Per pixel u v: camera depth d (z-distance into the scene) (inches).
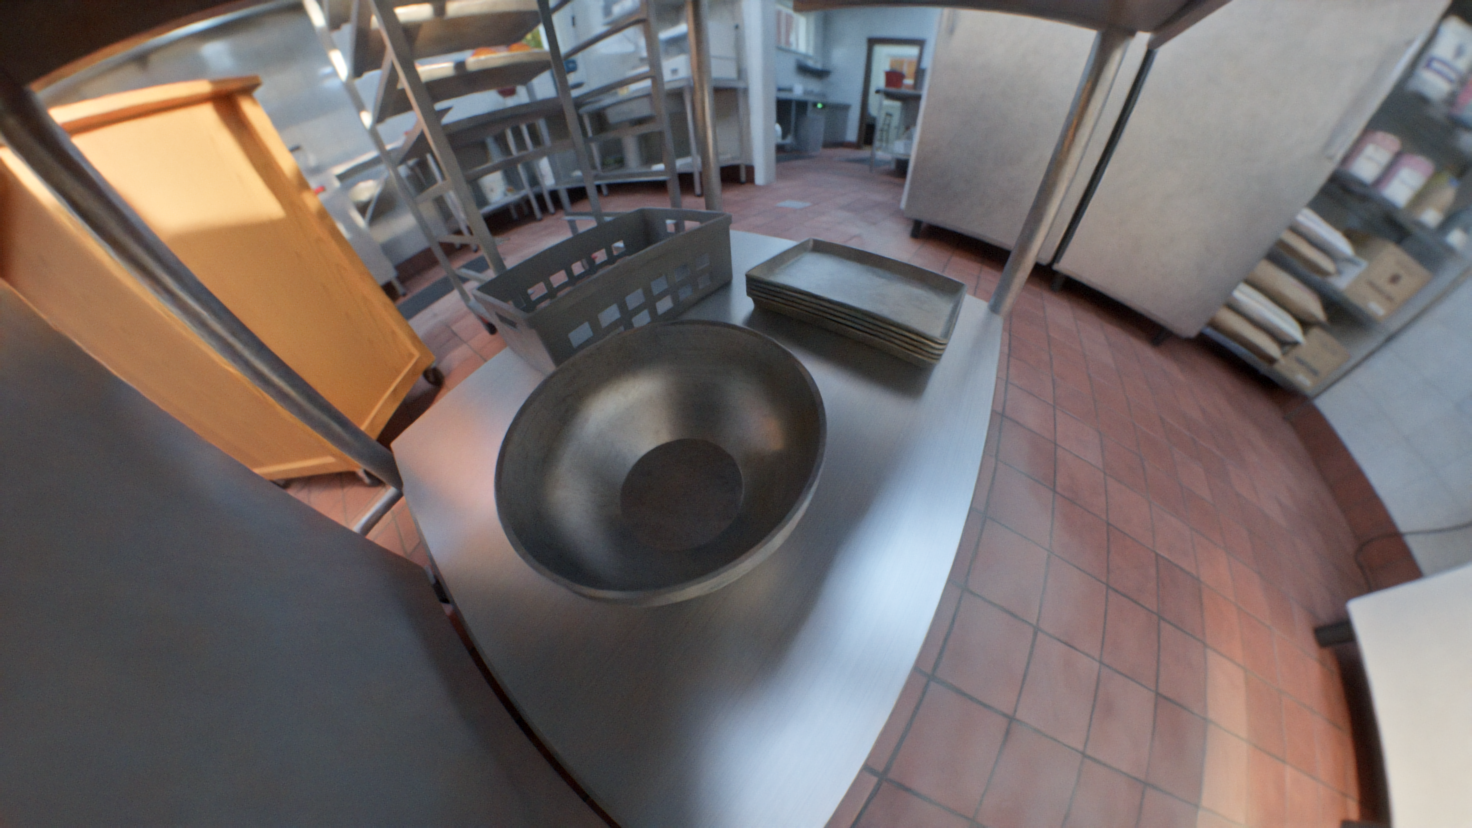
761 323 19.20
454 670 10.65
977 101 29.62
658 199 81.16
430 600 13.42
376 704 5.81
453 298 51.46
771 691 8.44
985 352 17.63
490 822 5.56
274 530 6.12
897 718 14.09
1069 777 10.37
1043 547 19.00
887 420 14.38
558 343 13.99
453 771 6.22
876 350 17.47
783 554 11.00
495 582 10.28
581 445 11.21
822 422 8.22
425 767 5.53
